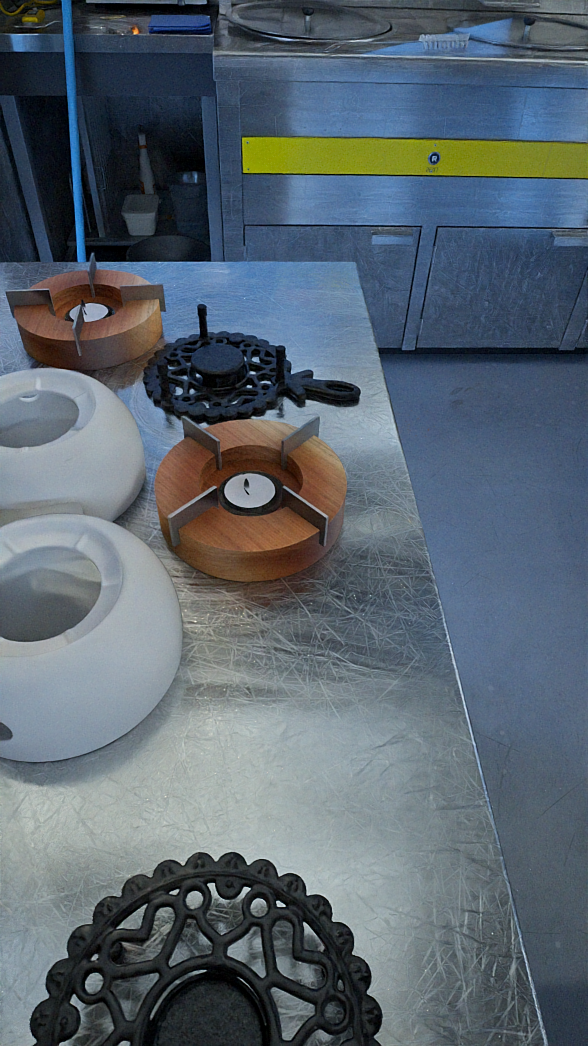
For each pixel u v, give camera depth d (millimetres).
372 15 1831
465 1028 291
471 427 2027
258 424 526
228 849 340
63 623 426
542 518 1769
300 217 1863
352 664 417
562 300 2093
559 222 1908
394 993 299
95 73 1692
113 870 332
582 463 1927
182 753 375
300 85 1635
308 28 1698
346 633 433
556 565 1658
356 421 585
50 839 341
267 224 1874
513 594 1592
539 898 1138
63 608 434
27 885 326
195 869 297
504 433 2012
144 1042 255
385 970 305
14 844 339
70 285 672
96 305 670
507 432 2015
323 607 447
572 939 1096
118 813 351
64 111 2397
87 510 468
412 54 1550
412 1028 290
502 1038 289
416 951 311
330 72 1556
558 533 1733
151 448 553
